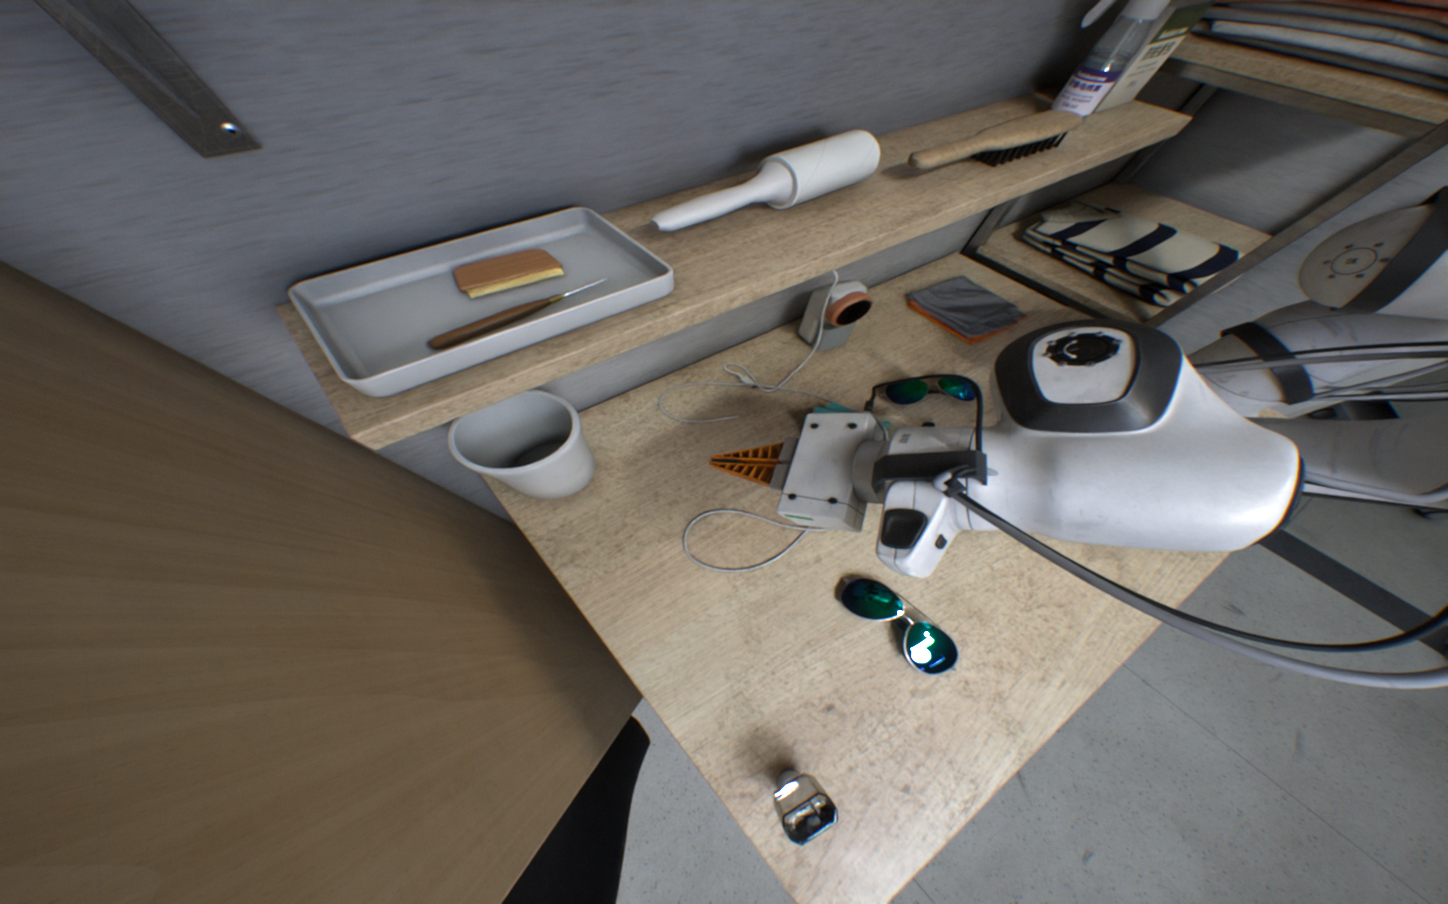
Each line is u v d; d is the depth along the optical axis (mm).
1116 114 557
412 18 240
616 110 334
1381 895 942
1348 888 947
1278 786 1043
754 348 740
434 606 357
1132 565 546
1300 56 527
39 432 182
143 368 267
